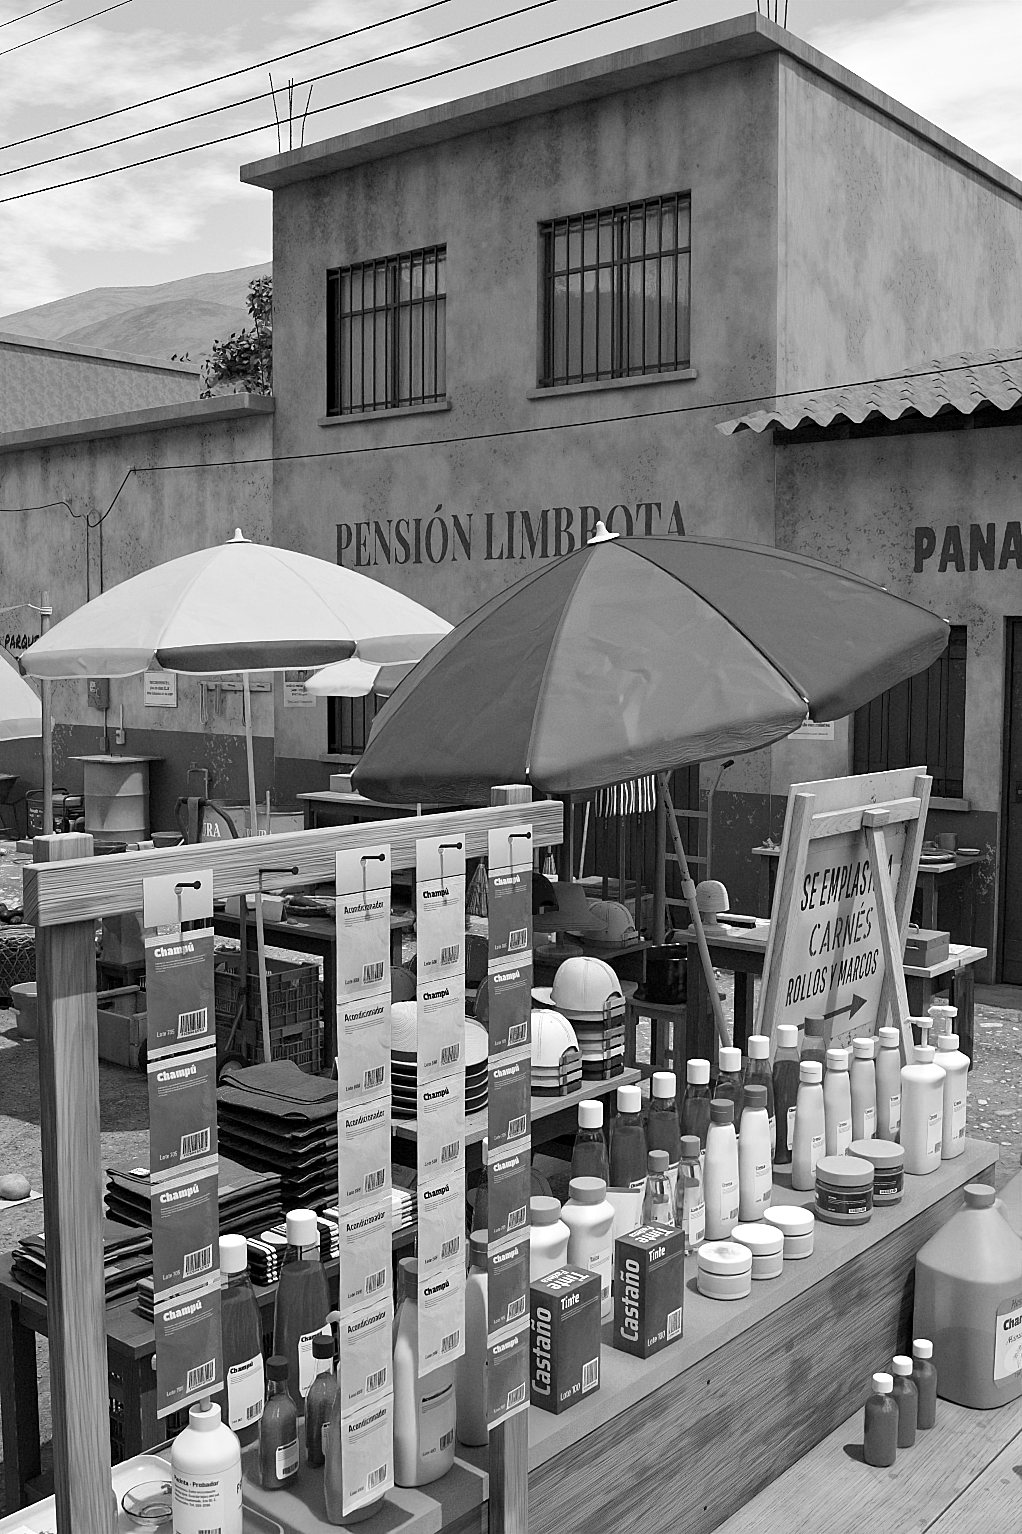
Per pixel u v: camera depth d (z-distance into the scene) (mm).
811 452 8658
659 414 9307
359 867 1180
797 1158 2199
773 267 8738
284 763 11705
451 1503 1399
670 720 3791
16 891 11125
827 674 3855
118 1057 6502
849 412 7966
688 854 9445
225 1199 3030
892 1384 1927
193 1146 1063
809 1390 1951
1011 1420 2037
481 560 10300
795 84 8796
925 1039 2281
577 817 9990
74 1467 1046
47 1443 3415
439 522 10527
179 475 12331
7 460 13952
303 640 5190
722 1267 1828
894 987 3552
